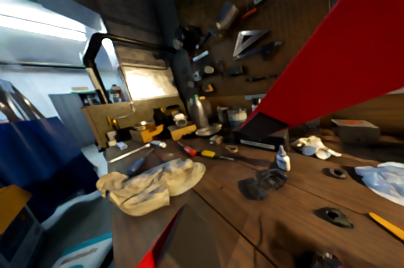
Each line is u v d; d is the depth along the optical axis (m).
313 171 0.275
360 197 0.204
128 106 0.903
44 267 0.639
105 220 0.859
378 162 0.278
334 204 0.198
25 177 0.821
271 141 0.372
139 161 0.387
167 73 1.192
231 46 0.703
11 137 0.843
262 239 0.164
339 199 0.205
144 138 0.586
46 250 0.717
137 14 1.008
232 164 0.338
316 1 0.419
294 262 0.139
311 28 0.448
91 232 0.788
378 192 0.208
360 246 0.146
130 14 0.967
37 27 1.204
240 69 0.667
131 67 0.949
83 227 0.828
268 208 0.205
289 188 0.238
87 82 2.969
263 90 0.649
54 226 0.861
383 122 0.398
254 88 0.682
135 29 0.989
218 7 0.685
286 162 0.279
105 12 0.845
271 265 0.140
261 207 0.208
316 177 0.257
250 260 0.146
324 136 0.435
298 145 0.373
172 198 0.249
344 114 0.457
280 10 0.495
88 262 0.594
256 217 0.193
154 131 0.636
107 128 0.802
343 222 0.167
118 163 0.424
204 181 0.286
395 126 0.383
